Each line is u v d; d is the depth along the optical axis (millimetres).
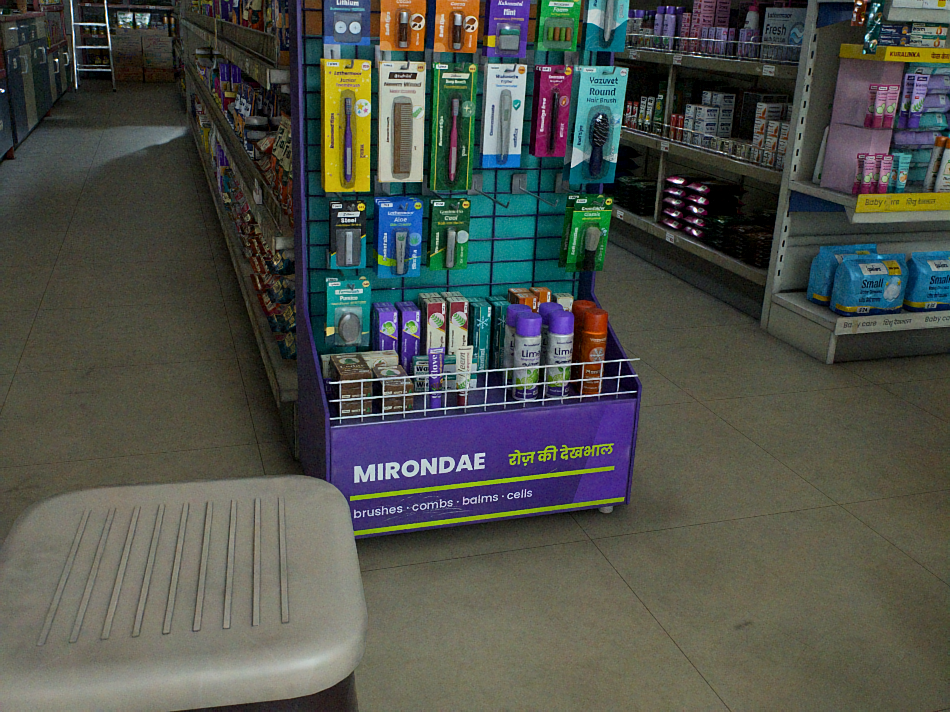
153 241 4104
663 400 2616
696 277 3733
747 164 3302
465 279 2047
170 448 2213
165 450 2202
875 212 2803
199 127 5925
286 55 1998
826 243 3201
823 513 2043
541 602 1691
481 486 1856
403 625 1612
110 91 10617
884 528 1992
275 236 1992
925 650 1605
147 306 3231
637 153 4609
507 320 1875
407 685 1469
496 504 1881
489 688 1470
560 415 1858
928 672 1550
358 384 1734
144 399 2478
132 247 3990
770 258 3179
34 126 7398
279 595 866
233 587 877
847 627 1657
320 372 1772
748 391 2706
